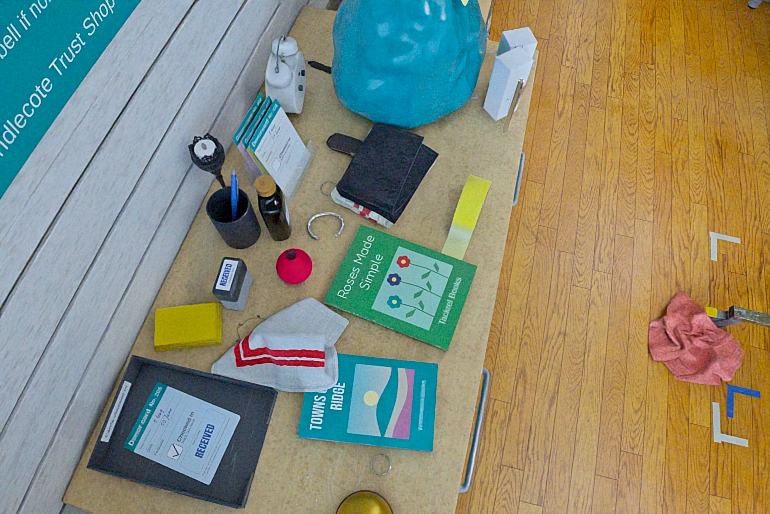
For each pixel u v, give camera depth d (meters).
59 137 0.550
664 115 2.212
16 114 0.476
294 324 0.798
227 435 0.734
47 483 0.661
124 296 0.752
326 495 0.705
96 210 0.641
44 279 0.578
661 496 1.534
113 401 0.718
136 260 0.757
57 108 0.525
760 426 1.627
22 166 0.499
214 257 0.866
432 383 0.752
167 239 0.832
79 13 0.520
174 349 0.790
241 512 0.693
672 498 1.531
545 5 2.522
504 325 1.777
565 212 1.983
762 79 2.328
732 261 1.897
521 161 1.084
